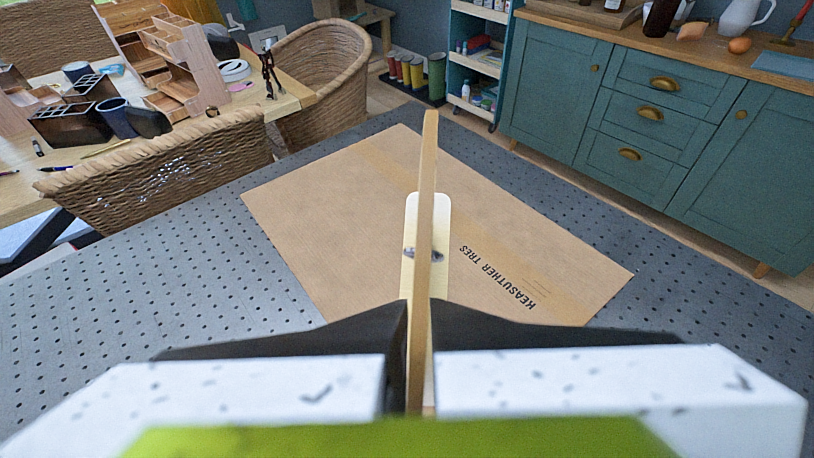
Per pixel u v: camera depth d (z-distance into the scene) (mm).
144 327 549
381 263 614
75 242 1483
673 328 519
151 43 1178
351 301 564
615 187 1793
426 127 103
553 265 598
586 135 1773
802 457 406
